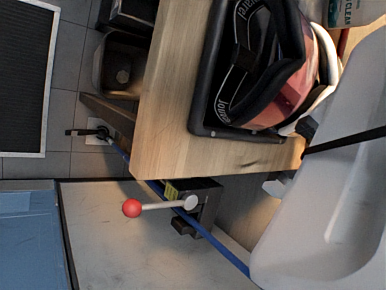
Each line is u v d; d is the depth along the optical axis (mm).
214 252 656
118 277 480
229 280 544
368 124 87
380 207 58
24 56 752
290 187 110
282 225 94
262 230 683
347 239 64
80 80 908
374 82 100
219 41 234
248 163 377
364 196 69
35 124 847
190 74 253
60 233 577
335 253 61
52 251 479
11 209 597
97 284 445
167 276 519
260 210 697
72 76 883
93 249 552
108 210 765
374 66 108
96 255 533
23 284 373
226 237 753
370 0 319
